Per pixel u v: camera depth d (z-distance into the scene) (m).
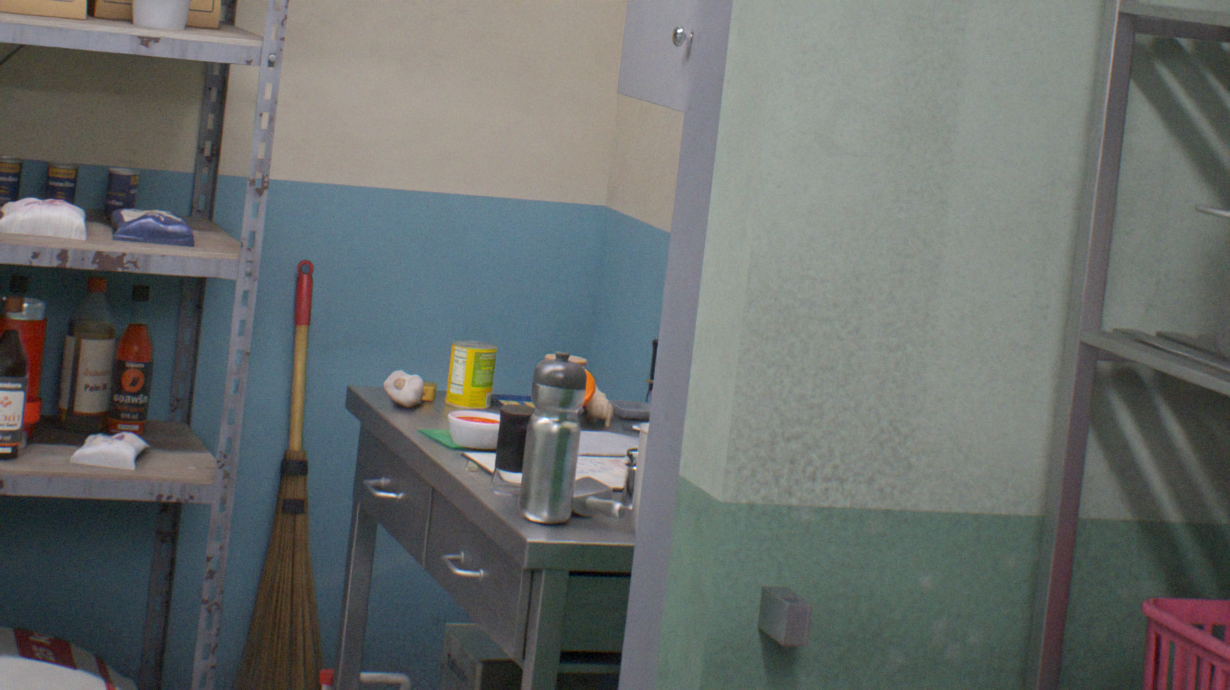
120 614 5.093
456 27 5.229
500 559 3.796
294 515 5.066
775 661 2.671
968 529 2.728
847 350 2.675
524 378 5.314
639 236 5.142
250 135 5.116
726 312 2.678
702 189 3.135
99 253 4.554
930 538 2.716
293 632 5.011
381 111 5.192
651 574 3.167
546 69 5.291
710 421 2.690
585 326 5.347
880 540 2.698
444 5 5.219
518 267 5.297
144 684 5.103
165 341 5.089
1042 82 2.724
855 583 2.693
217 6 4.836
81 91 5.012
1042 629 2.678
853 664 2.697
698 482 2.704
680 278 3.174
